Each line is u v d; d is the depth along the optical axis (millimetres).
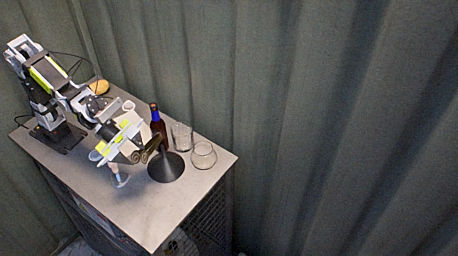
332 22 835
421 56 754
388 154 968
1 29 1300
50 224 2018
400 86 826
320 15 843
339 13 811
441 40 708
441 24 690
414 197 1002
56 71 1123
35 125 1484
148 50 1420
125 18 1344
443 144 846
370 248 1272
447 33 693
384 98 872
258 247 1915
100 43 1579
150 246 1136
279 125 1207
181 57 1314
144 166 1344
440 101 810
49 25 1452
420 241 1099
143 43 1412
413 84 803
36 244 1962
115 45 1555
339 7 802
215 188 1752
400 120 881
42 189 1822
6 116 1475
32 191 1794
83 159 1367
